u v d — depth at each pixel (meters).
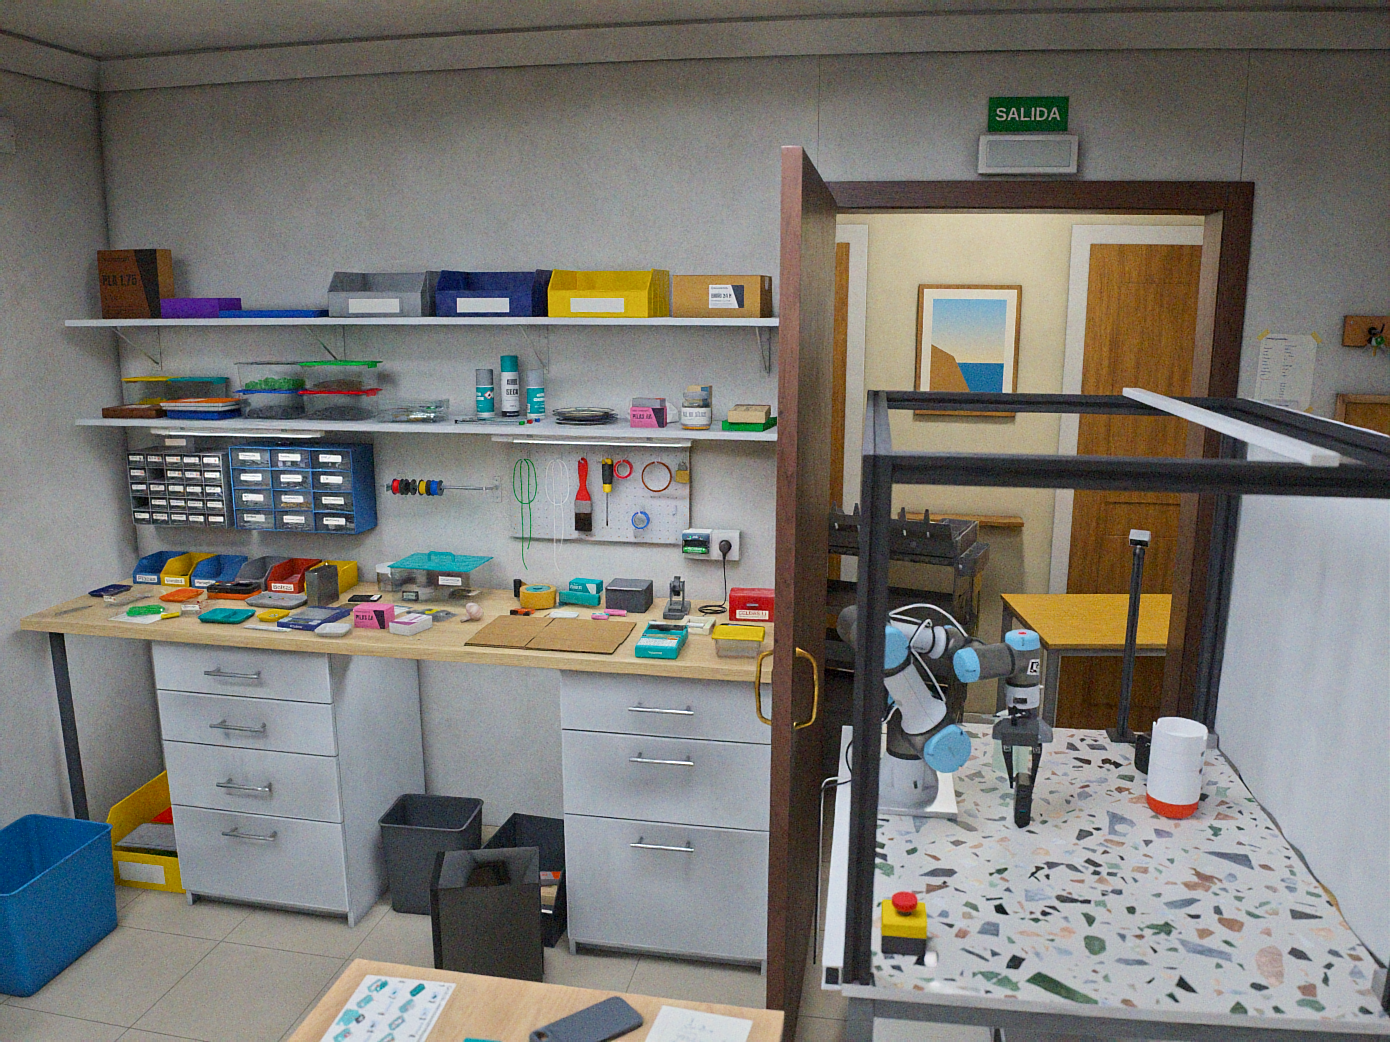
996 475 1.367
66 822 3.033
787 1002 2.324
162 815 3.481
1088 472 1.353
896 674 1.917
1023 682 1.986
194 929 3.049
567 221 3.108
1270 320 2.826
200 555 3.518
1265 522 2.144
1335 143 2.709
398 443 3.341
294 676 2.924
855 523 3.579
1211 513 2.946
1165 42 2.720
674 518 3.209
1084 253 4.093
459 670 3.463
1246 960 1.585
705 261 3.061
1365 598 1.681
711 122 2.980
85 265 3.282
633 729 2.774
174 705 3.016
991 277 4.190
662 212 3.055
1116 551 4.287
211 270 3.336
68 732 3.132
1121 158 2.812
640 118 3.012
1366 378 2.810
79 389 3.286
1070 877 1.833
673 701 2.739
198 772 3.048
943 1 2.648
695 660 2.713
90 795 3.392
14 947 2.665
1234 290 2.820
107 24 2.790
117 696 3.510
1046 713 3.487
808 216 2.041
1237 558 2.309
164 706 3.023
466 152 3.118
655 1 2.675
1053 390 4.234
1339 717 1.762
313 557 3.475
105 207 3.354
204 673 2.924
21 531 3.076
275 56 3.108
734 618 3.046
